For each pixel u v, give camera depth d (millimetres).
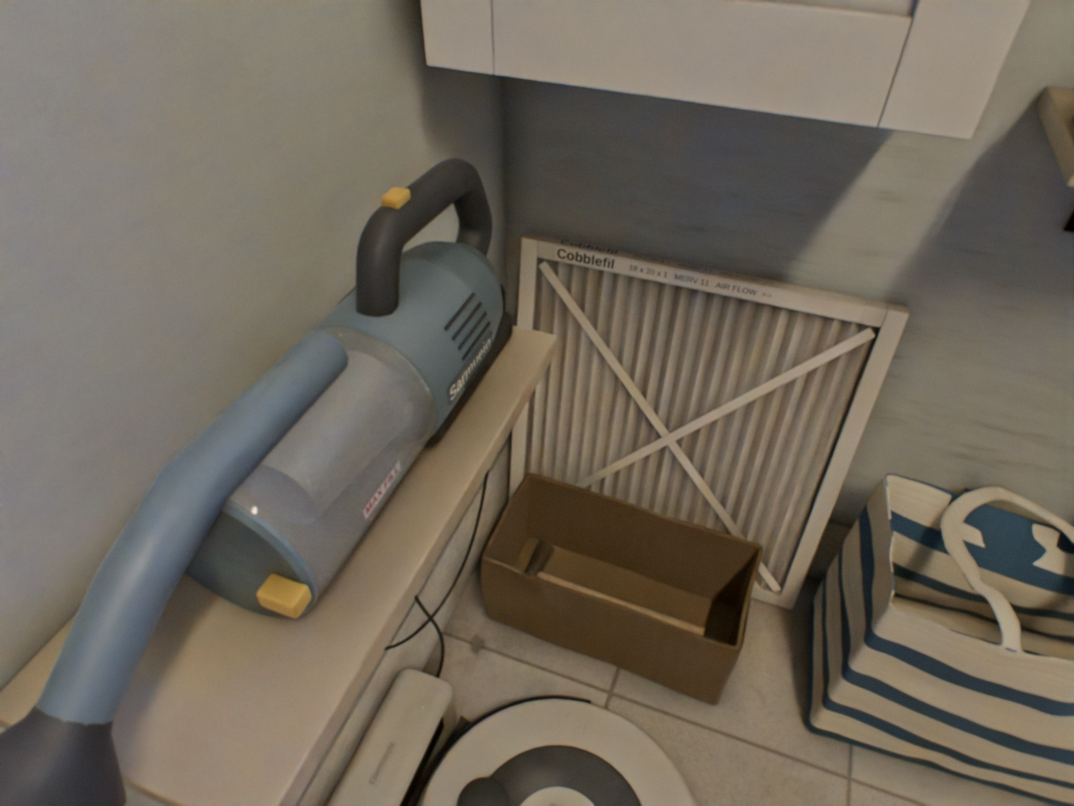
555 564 1099
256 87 443
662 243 844
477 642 997
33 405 354
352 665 387
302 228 520
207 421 475
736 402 901
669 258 853
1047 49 603
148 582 303
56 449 372
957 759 827
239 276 470
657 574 1067
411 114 625
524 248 891
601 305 901
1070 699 700
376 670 853
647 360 931
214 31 403
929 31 437
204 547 369
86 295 367
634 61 508
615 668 980
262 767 348
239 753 352
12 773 270
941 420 862
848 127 695
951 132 467
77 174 346
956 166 683
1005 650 690
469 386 531
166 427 442
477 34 536
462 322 478
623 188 818
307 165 508
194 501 318
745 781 874
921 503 863
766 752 900
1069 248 694
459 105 706
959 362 807
